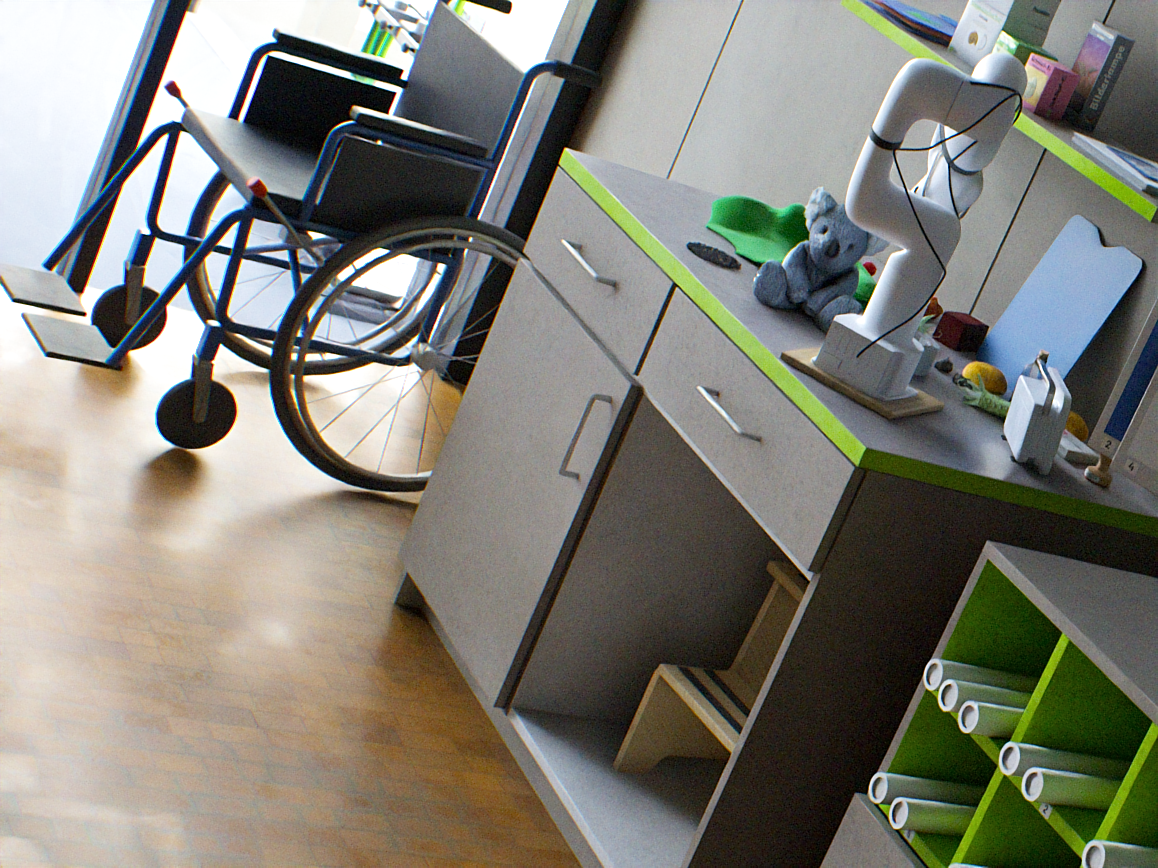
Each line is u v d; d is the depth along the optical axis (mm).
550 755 3941
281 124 4970
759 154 4951
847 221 3853
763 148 4943
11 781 3379
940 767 3402
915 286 3585
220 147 4689
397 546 4702
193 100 6967
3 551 3983
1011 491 3534
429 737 4040
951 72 3481
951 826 3293
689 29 5281
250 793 3628
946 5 4541
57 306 4684
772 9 5027
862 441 3384
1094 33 4003
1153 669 3090
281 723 3864
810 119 4828
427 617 4456
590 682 4104
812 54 4871
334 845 3597
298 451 4766
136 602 4023
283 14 8478
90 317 4932
